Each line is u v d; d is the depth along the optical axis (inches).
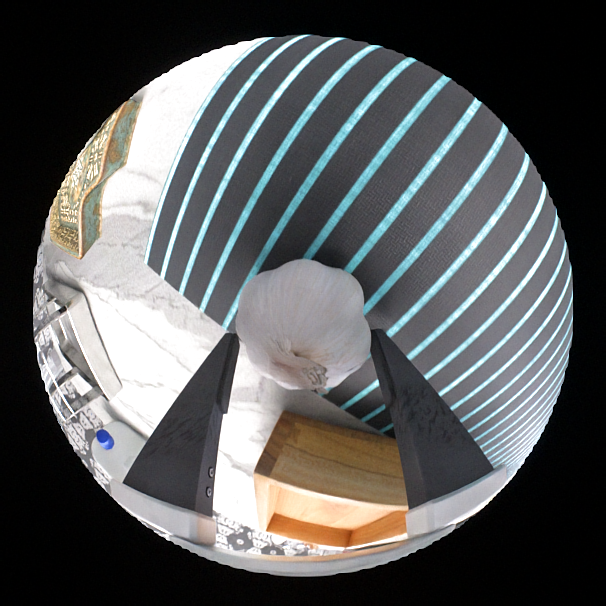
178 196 4.23
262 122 3.23
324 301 2.98
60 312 6.26
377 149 3.03
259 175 3.68
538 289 3.00
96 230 5.13
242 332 3.33
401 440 2.51
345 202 3.55
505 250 3.03
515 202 2.59
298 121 3.11
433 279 3.67
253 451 8.04
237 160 3.64
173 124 3.54
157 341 6.60
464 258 3.35
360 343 3.24
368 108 2.74
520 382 3.88
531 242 2.74
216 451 2.52
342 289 3.06
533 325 3.30
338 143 3.14
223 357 3.33
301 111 3.01
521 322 3.39
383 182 3.24
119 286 6.12
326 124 3.03
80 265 6.58
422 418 2.43
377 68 2.27
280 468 4.49
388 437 5.41
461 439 2.10
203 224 4.37
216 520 20.17
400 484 4.24
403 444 2.43
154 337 6.56
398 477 4.41
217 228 4.33
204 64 2.66
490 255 3.17
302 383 2.67
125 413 11.92
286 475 4.36
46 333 13.67
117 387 9.12
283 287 2.98
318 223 3.82
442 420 2.37
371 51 2.01
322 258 4.07
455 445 2.06
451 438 2.14
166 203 4.37
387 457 4.90
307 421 5.69
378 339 3.62
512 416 4.32
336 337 3.05
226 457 9.20
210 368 3.15
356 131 2.98
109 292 6.46
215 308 5.20
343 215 3.65
